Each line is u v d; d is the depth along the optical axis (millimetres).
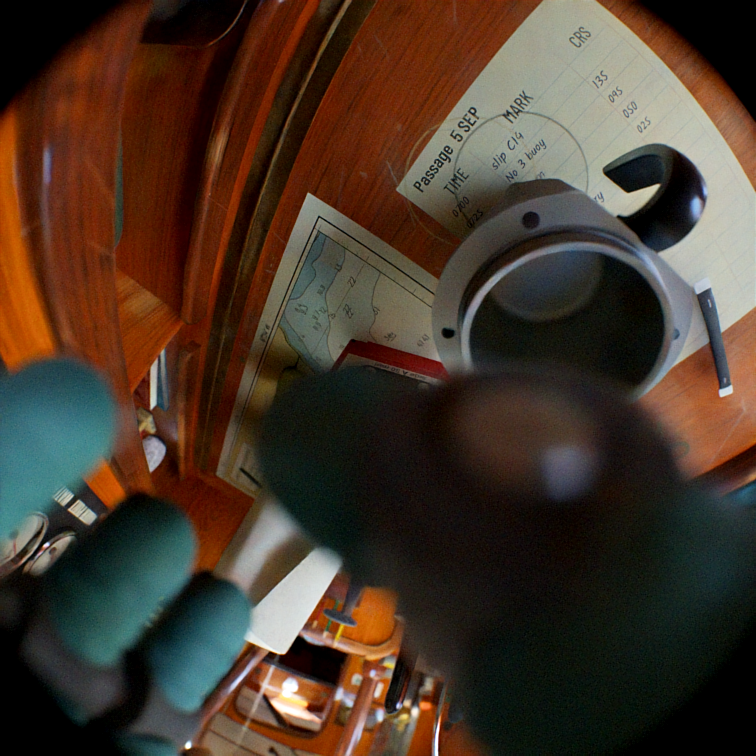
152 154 208
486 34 113
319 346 292
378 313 249
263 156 192
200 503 645
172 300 315
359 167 182
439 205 184
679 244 144
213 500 664
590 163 139
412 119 155
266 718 2078
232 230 238
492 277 103
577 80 113
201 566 572
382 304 243
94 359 88
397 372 244
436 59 129
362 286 238
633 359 117
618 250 82
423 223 195
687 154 112
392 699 134
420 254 209
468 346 125
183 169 212
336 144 176
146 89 169
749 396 176
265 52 132
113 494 182
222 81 160
